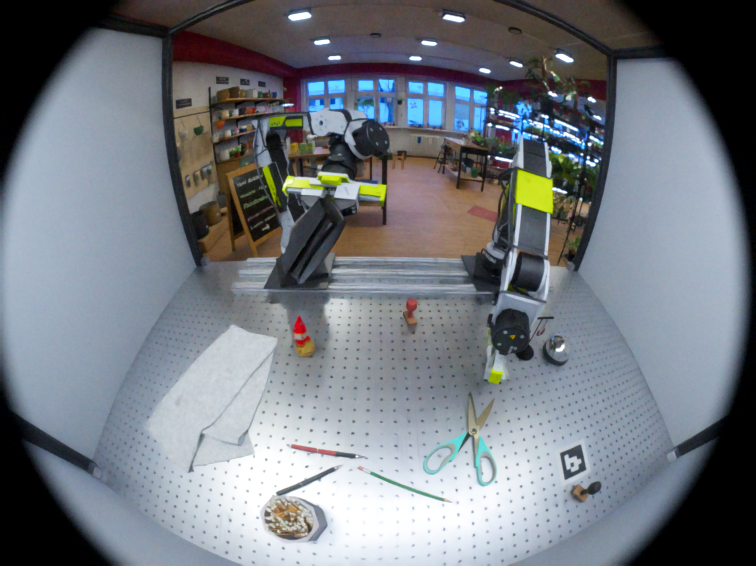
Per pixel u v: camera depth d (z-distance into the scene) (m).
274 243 2.835
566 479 0.273
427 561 0.208
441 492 0.326
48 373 0.165
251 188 2.365
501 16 1.261
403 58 4.293
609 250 0.620
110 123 0.285
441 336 0.605
